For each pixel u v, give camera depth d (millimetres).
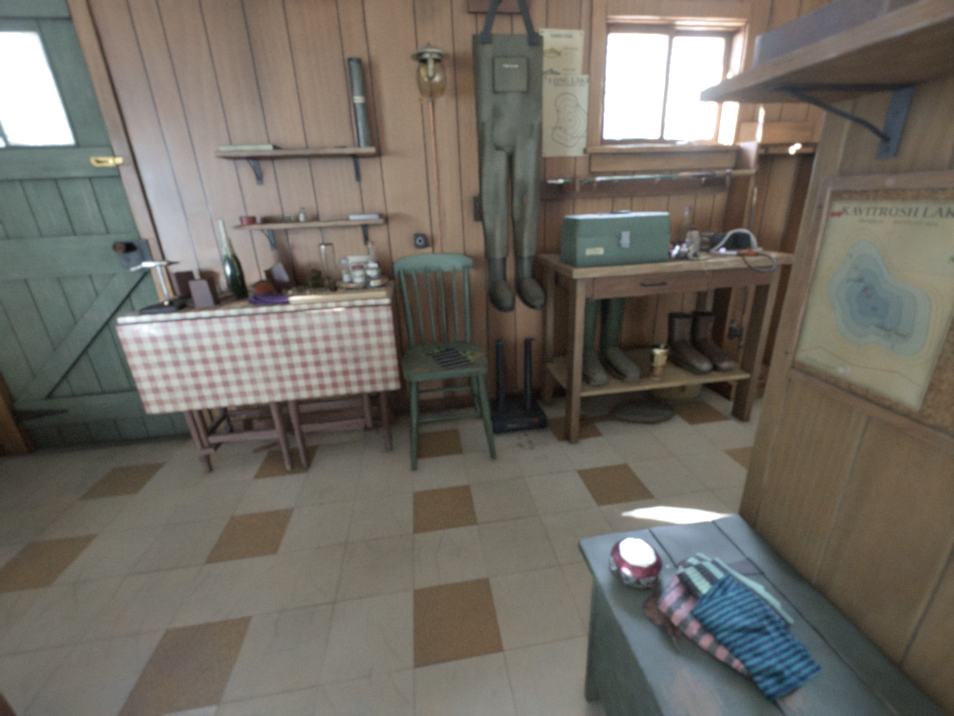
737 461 1779
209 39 1624
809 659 595
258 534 1487
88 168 1702
